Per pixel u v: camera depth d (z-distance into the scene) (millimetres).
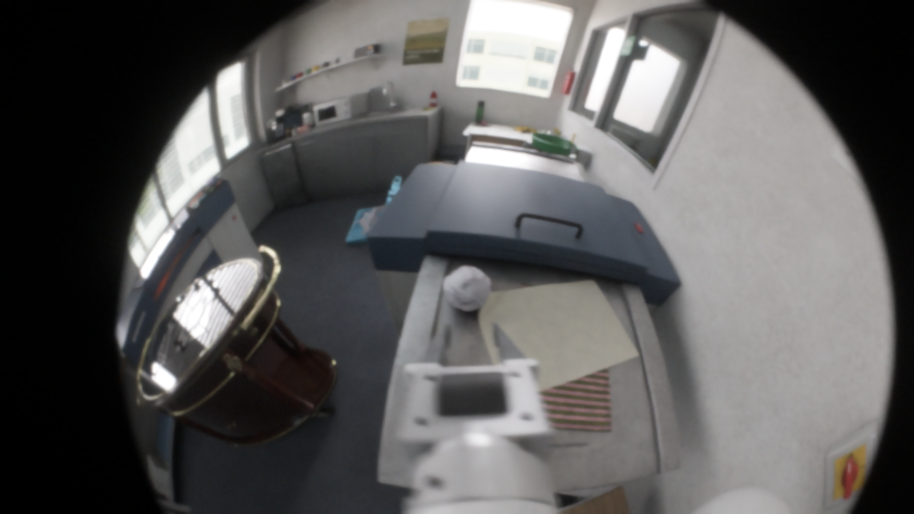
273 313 574
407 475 289
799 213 178
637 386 435
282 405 745
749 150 251
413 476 101
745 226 340
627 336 494
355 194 2095
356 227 1791
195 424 404
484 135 1296
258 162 1248
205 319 358
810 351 189
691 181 492
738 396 364
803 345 208
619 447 368
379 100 1528
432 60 1228
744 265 362
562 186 680
